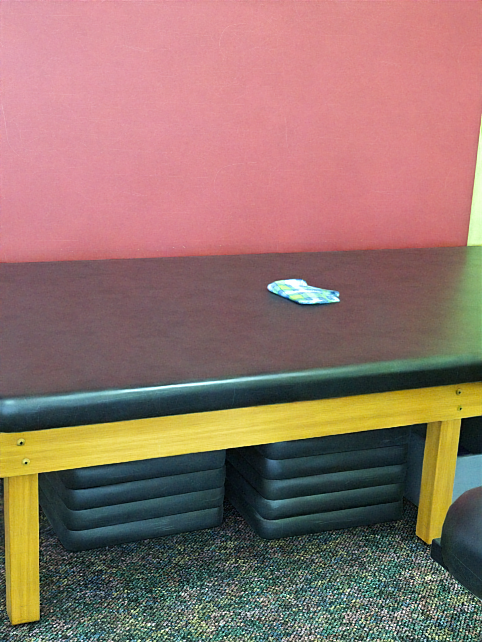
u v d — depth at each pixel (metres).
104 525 2.084
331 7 3.209
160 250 3.180
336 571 2.046
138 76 2.994
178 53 3.028
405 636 1.816
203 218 3.215
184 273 2.705
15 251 2.976
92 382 1.718
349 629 1.831
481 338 2.152
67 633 1.773
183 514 2.170
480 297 2.578
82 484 2.032
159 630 1.797
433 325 2.249
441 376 1.988
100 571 1.999
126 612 1.852
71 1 2.848
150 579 1.977
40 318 2.140
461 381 2.018
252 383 1.802
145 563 2.041
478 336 2.168
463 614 1.902
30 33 2.823
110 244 3.101
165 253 3.191
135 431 1.754
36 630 1.778
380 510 2.262
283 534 2.172
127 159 3.050
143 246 3.151
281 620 1.850
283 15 3.144
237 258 2.969
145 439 1.767
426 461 2.155
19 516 1.724
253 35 3.118
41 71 2.865
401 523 2.286
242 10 3.080
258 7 3.100
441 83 3.471
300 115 3.266
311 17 3.188
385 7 3.294
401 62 3.378
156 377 1.764
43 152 2.931
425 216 3.597
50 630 1.780
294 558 2.093
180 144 3.111
